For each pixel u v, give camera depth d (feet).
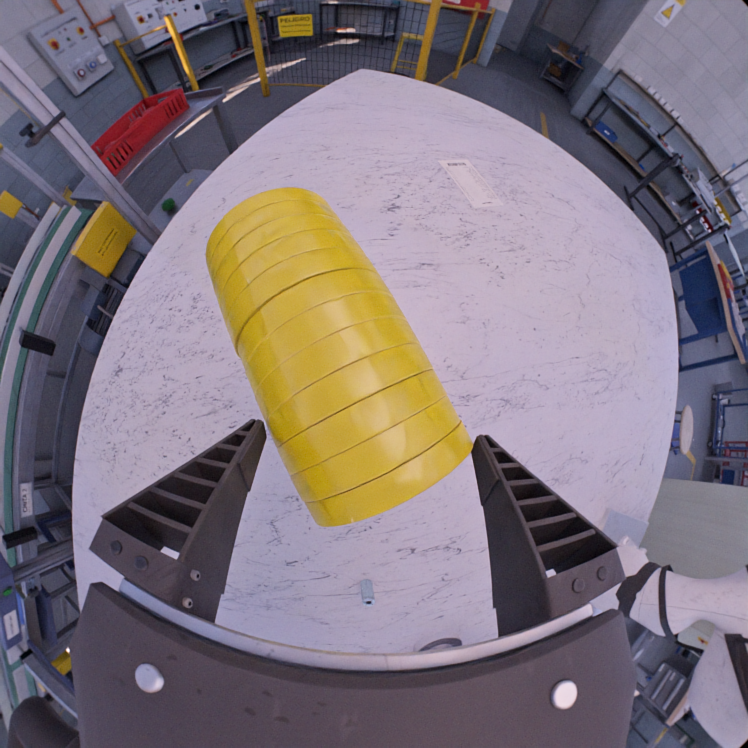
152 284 1.171
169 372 1.116
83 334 1.781
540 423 1.168
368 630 0.980
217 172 1.292
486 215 1.318
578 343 1.242
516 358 1.205
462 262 1.259
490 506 0.265
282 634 0.948
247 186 1.276
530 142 1.524
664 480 2.938
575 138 5.891
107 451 1.030
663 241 5.391
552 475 1.135
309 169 1.307
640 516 1.110
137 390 1.092
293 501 1.072
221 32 3.821
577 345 1.240
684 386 4.501
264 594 0.989
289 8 3.914
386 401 0.282
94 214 1.374
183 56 2.704
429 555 1.061
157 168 4.513
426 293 1.223
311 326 0.295
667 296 1.426
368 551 1.055
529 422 1.166
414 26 5.306
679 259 5.577
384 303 0.336
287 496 1.074
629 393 1.228
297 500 1.074
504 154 1.441
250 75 5.470
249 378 0.348
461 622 0.998
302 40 6.565
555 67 7.079
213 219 1.236
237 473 0.261
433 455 0.276
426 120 1.449
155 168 4.515
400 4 3.993
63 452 3.403
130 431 1.061
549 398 1.188
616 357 1.253
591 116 5.764
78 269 1.572
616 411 1.204
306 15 1.978
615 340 1.270
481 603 1.021
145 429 1.070
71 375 2.908
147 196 4.356
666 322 1.368
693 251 6.213
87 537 0.908
